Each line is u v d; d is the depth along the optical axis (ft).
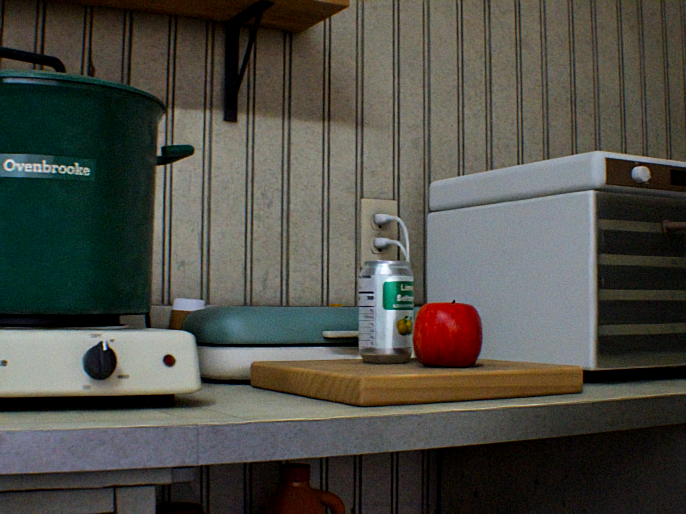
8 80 2.970
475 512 5.216
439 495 5.570
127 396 3.456
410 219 5.549
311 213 5.248
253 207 5.089
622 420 3.480
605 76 6.337
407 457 5.477
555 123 6.102
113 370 2.943
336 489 5.251
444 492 5.481
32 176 3.001
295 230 5.198
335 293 5.298
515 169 4.555
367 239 5.388
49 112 3.029
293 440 2.846
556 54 6.135
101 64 4.721
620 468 4.273
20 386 2.834
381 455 5.396
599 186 4.080
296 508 4.500
